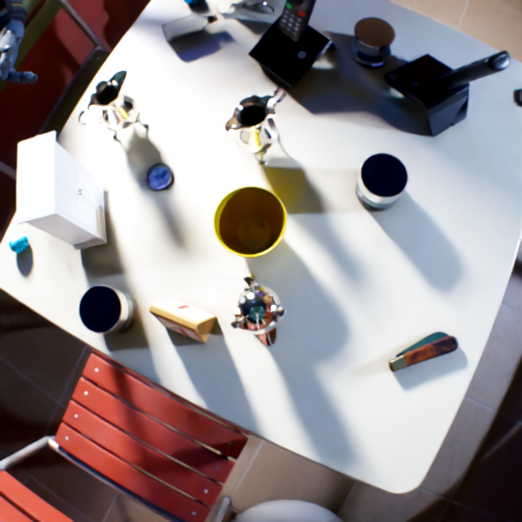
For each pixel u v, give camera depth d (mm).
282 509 1206
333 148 677
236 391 623
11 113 1170
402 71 659
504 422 1247
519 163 646
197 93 716
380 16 718
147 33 753
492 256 624
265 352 630
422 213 646
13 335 1445
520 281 1325
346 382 612
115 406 925
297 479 1280
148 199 688
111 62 747
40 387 1402
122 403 926
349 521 1238
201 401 624
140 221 682
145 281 664
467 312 613
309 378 618
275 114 696
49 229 575
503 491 1199
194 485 879
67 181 569
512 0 1534
